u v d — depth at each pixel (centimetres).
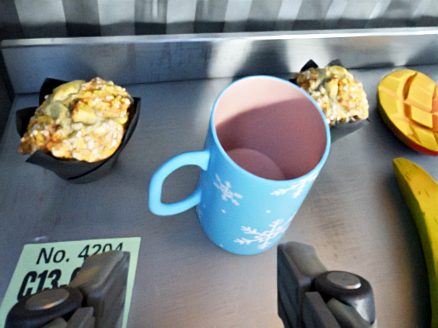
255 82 32.1
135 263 30.5
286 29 54.3
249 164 37.9
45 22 42.7
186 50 41.8
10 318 8.7
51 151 28.4
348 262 33.8
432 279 32.6
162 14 45.4
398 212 38.2
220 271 31.2
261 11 50.3
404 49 53.0
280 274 12.4
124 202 33.7
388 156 43.0
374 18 57.2
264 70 48.0
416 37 51.7
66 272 29.4
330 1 51.3
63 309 8.9
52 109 29.8
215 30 49.7
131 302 28.8
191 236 32.7
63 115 29.4
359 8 54.9
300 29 55.1
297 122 33.4
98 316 9.7
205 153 27.5
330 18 54.4
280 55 46.8
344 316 8.6
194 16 48.6
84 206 32.9
